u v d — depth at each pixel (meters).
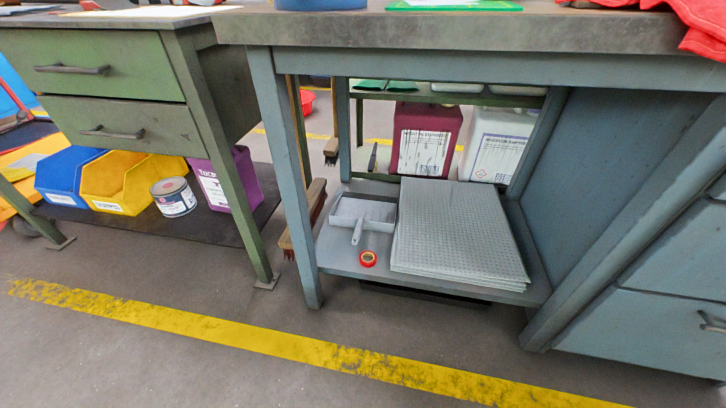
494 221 0.991
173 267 1.130
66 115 0.702
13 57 0.622
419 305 0.983
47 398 0.782
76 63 0.597
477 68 0.402
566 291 0.676
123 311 0.984
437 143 1.192
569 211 0.777
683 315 0.595
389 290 0.991
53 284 1.076
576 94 0.812
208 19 0.566
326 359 0.849
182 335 0.914
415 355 0.854
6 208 1.121
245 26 0.396
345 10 0.386
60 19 0.543
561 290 0.696
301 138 1.209
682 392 0.768
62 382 0.812
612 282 0.602
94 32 0.543
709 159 0.411
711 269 0.506
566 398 0.762
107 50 0.562
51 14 0.628
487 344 0.876
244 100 0.807
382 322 0.937
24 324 0.952
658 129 0.530
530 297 0.793
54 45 0.580
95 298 1.026
